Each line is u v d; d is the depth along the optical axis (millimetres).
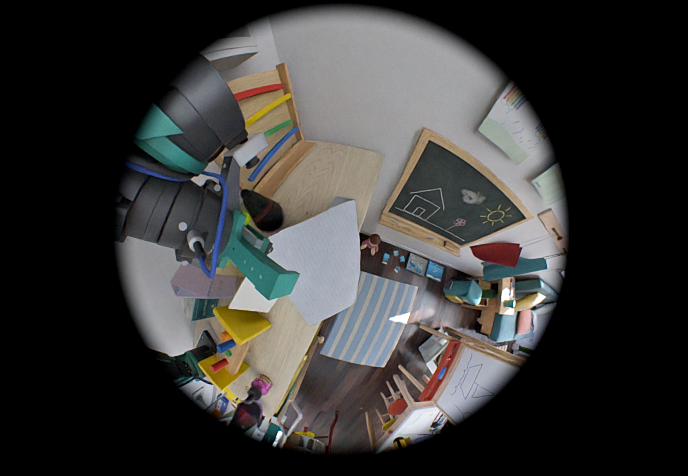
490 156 165
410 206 607
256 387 93
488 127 103
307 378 649
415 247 1055
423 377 541
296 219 302
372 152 402
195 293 134
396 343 810
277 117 259
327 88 226
